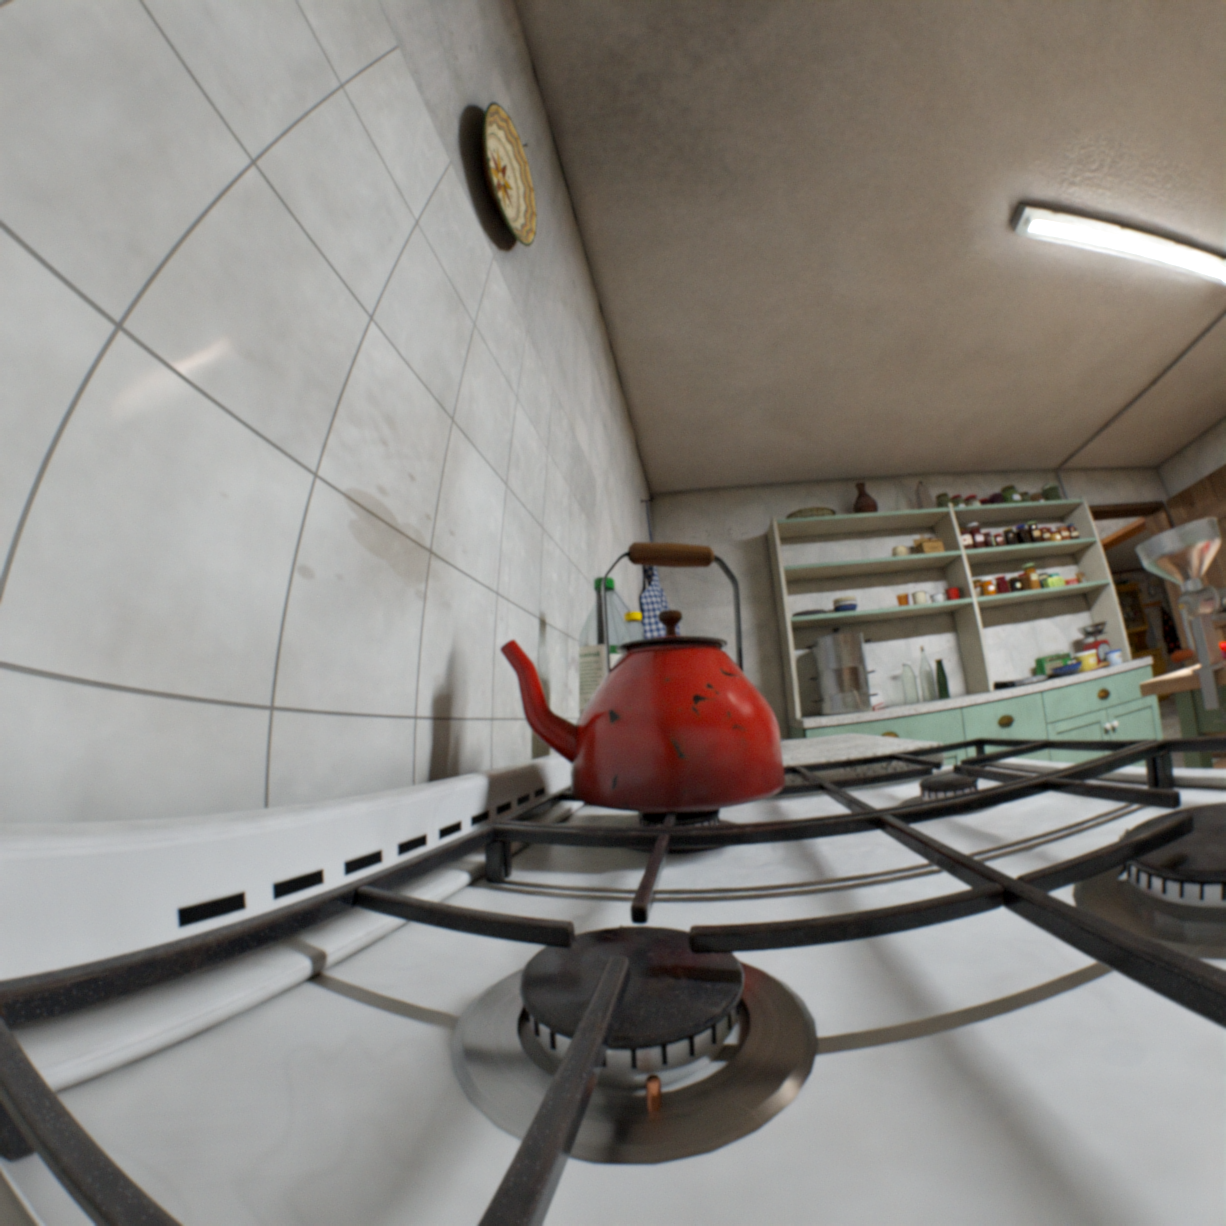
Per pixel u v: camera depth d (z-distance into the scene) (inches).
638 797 11.98
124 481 5.08
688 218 45.91
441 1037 3.76
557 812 17.10
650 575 84.88
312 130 8.18
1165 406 68.35
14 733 2.81
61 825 2.48
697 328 63.01
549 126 34.26
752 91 31.45
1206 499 74.09
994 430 85.08
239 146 6.14
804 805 17.32
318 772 9.03
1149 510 93.15
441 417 16.74
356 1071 2.80
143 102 3.55
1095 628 76.13
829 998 4.51
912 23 22.51
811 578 99.79
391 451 13.48
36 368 3.28
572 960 4.81
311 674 9.43
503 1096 2.82
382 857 7.67
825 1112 2.50
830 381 73.79
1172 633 194.22
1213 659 24.63
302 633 9.32
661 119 34.60
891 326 60.66
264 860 4.96
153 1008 2.20
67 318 3.63
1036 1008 2.98
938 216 42.12
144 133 3.87
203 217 5.83
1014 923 5.03
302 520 9.61
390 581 13.11
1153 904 3.69
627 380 73.71
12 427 3.03
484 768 17.65
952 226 43.02
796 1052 3.43
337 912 4.80
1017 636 87.94
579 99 32.26
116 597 4.87
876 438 90.35
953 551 88.16
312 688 9.39
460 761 15.87
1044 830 8.48
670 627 17.12
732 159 38.68
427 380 15.69
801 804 17.58
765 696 93.11
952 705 72.20
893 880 8.21
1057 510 91.48
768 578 101.94
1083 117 25.17
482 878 9.95
